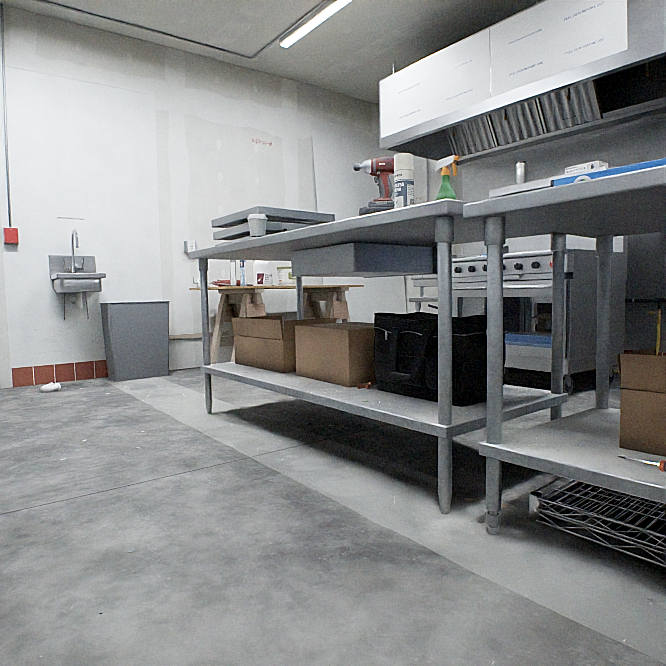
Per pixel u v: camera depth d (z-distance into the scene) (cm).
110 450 217.8
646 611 99.6
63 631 97.7
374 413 168.0
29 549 130.9
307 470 189.1
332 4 372.5
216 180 474.0
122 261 425.6
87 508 157.2
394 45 447.8
